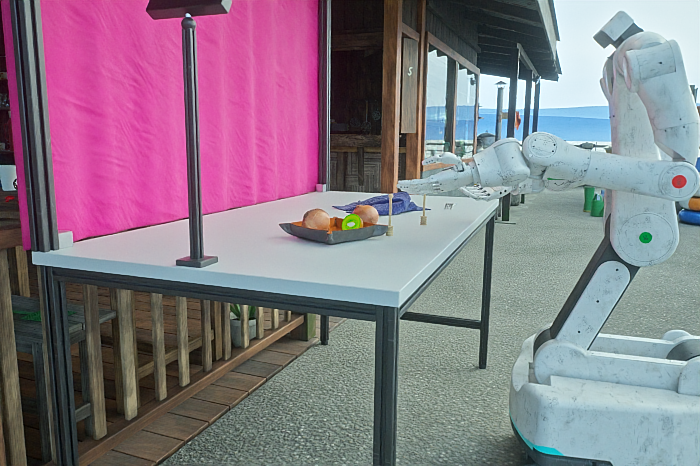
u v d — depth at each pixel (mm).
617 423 1374
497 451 1848
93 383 1598
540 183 1706
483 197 1652
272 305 1033
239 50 1964
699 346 1523
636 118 1426
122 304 1679
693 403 1383
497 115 8467
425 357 2638
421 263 1141
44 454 1750
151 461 1779
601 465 1387
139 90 1522
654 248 1425
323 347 2750
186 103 1054
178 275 1086
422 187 1349
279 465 1756
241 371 2460
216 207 1887
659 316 3297
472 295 3698
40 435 1743
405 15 4074
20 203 1209
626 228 1437
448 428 1992
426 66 4483
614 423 1375
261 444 1875
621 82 1391
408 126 4289
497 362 2588
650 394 1429
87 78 1353
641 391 1446
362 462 1777
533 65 9481
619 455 1373
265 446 1863
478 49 6599
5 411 1354
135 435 1925
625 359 1490
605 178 1267
